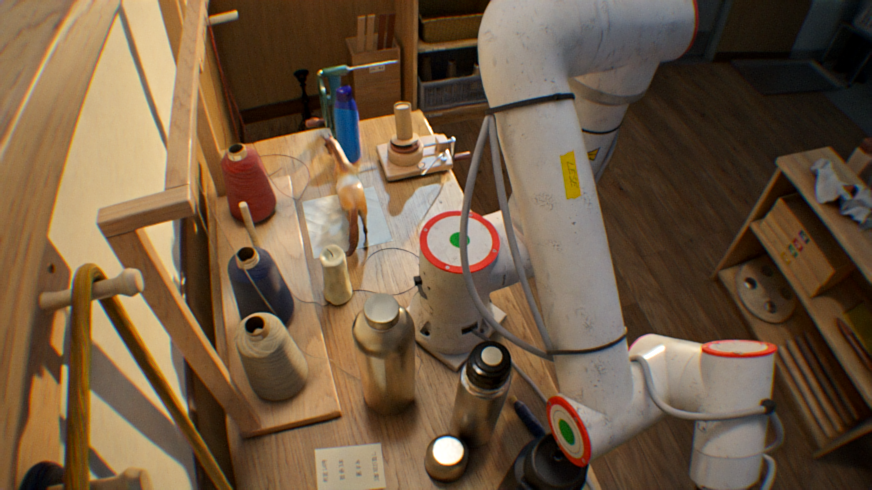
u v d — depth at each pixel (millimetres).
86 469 245
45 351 313
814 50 3355
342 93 1056
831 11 3071
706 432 441
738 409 418
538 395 862
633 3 433
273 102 2512
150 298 484
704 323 1881
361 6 2262
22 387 59
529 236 477
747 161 2517
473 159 464
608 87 515
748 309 1816
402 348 674
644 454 1563
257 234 1035
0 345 56
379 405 804
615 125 587
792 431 1577
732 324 1877
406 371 731
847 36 3343
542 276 479
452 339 862
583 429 474
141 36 795
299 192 1140
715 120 2731
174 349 706
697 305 1934
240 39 2190
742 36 3055
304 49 2343
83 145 499
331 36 2336
